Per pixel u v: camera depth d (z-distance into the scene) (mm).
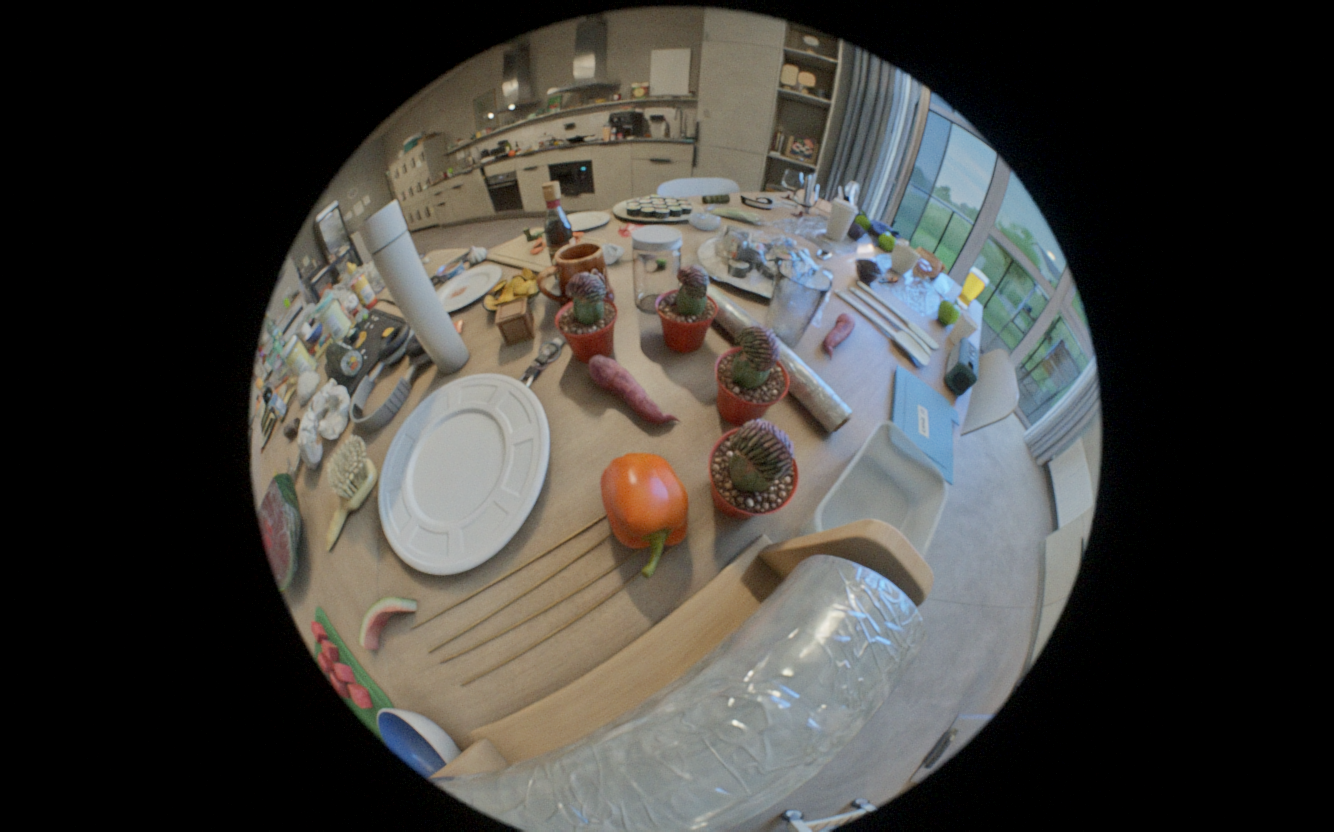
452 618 205
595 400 352
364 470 240
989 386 508
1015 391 377
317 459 243
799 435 339
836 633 78
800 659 76
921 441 329
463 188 2369
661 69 1267
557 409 343
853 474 313
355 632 152
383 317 464
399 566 220
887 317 503
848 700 60
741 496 237
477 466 288
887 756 434
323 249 1718
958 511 1040
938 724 446
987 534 956
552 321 433
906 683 639
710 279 516
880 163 1285
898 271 681
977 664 572
